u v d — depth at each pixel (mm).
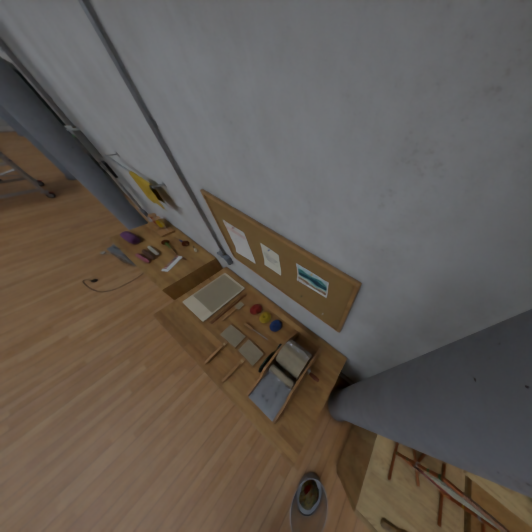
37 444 1365
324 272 775
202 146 729
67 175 3644
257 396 1098
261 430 1073
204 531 1216
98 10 583
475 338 291
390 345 872
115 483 1296
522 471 203
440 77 262
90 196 3427
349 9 271
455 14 223
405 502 939
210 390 1724
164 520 1224
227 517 1265
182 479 1349
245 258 1288
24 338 1797
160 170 1193
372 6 257
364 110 340
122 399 1597
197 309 1498
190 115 649
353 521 1328
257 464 1450
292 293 1179
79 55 844
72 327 1919
